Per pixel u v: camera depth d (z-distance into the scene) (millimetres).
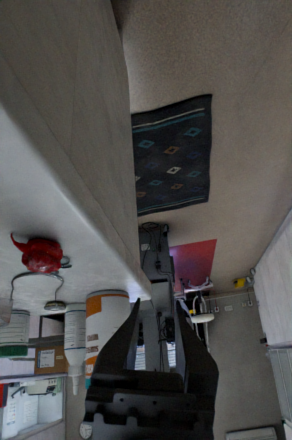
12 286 420
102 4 587
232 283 4376
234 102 1194
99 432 145
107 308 491
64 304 554
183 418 146
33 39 231
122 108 676
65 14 326
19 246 274
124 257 399
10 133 160
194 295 4864
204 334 4281
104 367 160
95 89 430
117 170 519
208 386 162
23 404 4380
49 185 210
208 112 1221
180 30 898
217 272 3673
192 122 1267
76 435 4524
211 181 1731
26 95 173
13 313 577
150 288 618
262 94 1167
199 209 2044
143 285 532
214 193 1864
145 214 2004
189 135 1342
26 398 4485
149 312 2131
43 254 278
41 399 4812
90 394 150
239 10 854
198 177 1664
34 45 232
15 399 3995
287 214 2284
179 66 1017
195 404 143
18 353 555
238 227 2420
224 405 4283
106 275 430
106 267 396
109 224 340
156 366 1998
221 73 1059
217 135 1369
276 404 4139
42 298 517
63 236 291
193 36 920
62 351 2002
